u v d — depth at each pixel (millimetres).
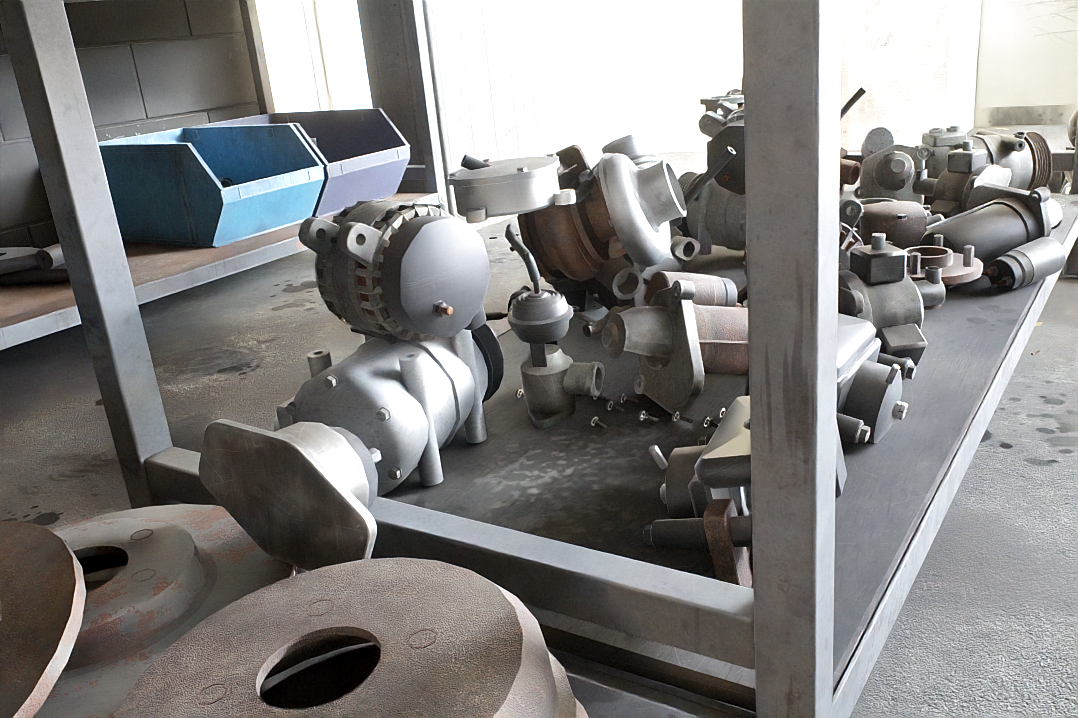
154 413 830
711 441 702
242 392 1663
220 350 1908
